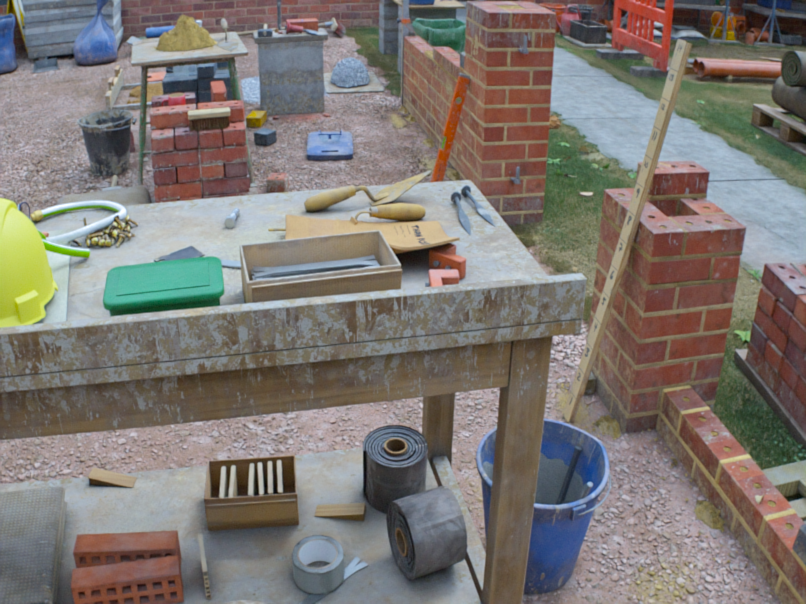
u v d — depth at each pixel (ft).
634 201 7.280
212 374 3.810
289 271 4.136
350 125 16.925
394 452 5.621
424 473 5.669
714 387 7.915
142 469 7.306
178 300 3.694
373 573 5.170
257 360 3.718
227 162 11.535
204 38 13.215
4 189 13.692
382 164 14.735
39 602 4.518
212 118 11.298
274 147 15.620
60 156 15.331
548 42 11.336
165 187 11.443
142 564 4.852
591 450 6.261
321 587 4.971
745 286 10.709
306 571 4.937
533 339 4.111
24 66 23.271
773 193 14.119
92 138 13.863
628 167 14.974
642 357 7.546
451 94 14.419
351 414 8.149
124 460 7.409
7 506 5.202
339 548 5.117
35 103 19.094
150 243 4.744
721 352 7.758
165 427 7.879
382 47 23.328
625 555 6.454
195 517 5.572
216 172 11.547
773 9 28.037
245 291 3.933
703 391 7.900
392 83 20.092
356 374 3.979
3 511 5.156
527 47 11.303
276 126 16.852
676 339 7.557
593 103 19.106
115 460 7.391
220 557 5.250
